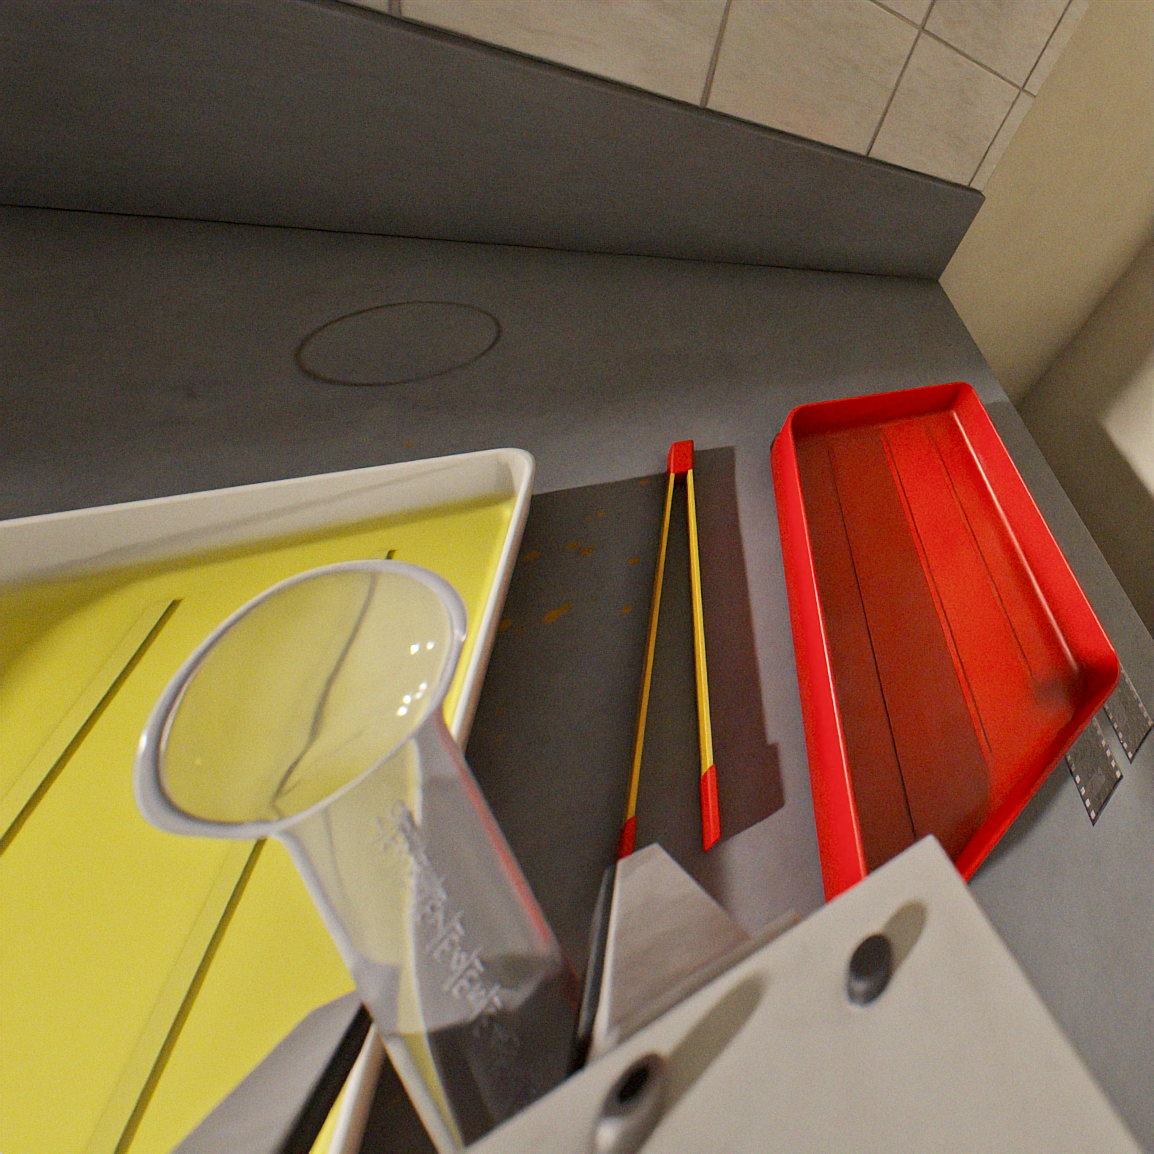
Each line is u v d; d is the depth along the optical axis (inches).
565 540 8.32
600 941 2.93
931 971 2.08
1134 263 39.24
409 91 9.88
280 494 6.15
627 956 2.69
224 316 8.45
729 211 15.60
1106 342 40.17
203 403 7.44
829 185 17.09
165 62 8.09
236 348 8.18
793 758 7.56
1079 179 27.06
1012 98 20.01
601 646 7.49
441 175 11.03
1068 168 25.79
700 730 7.17
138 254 8.55
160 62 8.07
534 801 6.05
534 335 11.08
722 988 2.05
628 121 12.39
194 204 9.27
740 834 6.67
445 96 10.22
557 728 6.61
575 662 7.21
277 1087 2.25
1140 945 7.84
